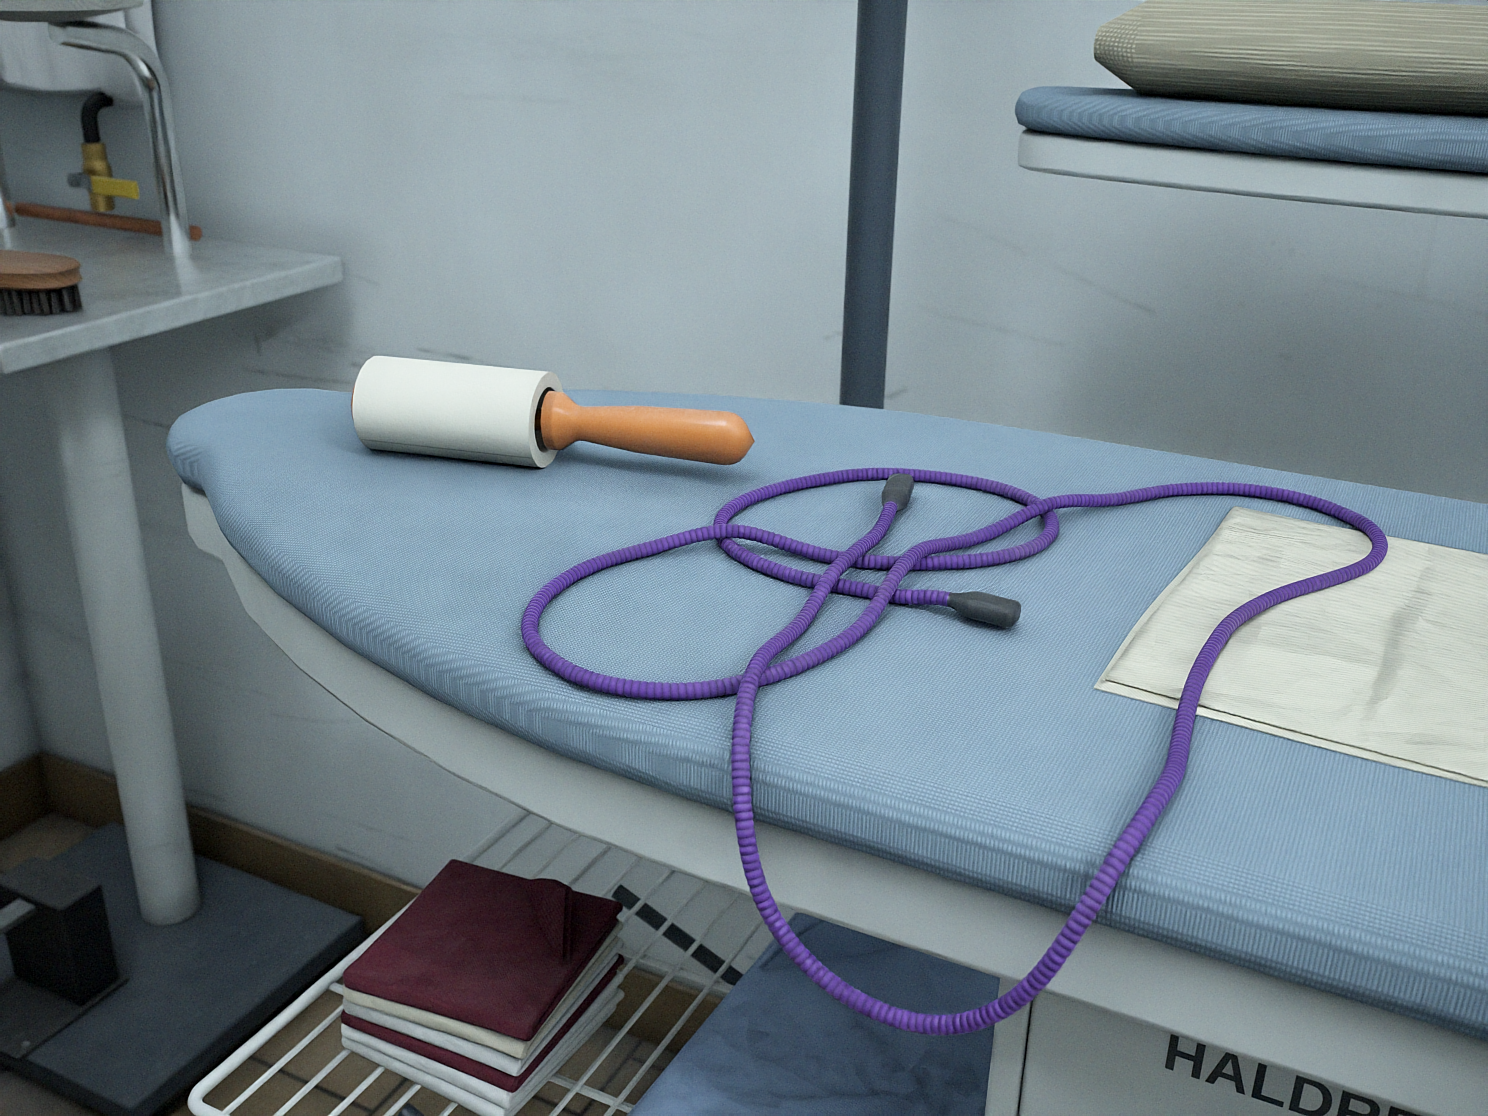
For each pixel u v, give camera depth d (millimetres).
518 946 850
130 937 1729
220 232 1531
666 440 745
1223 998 470
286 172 1460
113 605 1577
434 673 590
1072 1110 576
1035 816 477
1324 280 1048
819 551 661
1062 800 485
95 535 1542
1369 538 699
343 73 1384
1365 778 501
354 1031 854
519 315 1390
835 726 527
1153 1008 484
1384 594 638
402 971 829
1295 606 625
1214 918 448
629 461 787
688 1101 813
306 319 1519
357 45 1365
